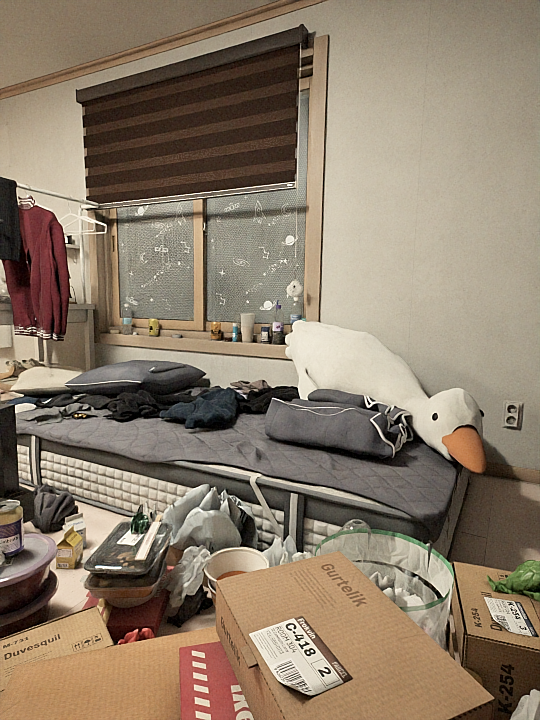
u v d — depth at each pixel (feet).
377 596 1.935
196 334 9.675
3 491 4.724
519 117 6.403
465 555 4.787
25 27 8.677
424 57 6.883
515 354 6.725
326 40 7.489
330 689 1.476
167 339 9.756
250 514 4.249
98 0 7.832
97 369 7.922
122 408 6.479
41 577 3.534
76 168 10.531
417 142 7.046
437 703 1.437
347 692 1.466
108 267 10.733
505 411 6.821
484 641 2.822
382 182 7.351
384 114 7.230
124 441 5.542
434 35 6.793
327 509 4.222
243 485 4.635
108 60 9.643
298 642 1.667
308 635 1.702
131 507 5.454
